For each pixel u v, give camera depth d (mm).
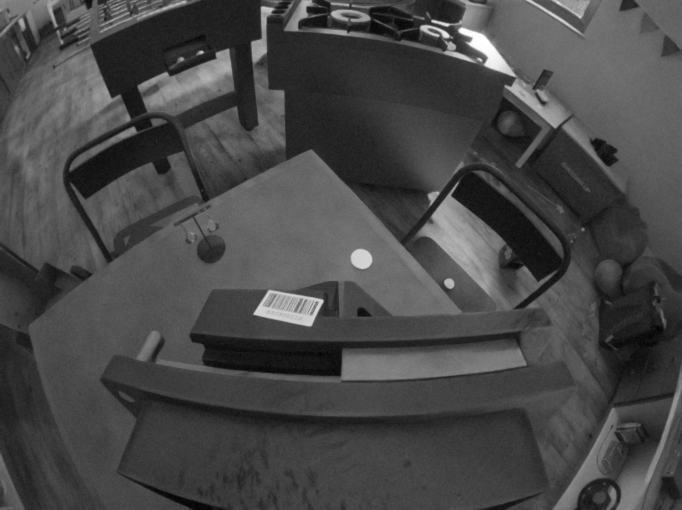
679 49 705
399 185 1472
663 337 1131
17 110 1691
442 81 928
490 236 1553
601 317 1354
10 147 1440
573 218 1756
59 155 1455
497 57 922
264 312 66
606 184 1430
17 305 710
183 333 443
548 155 1721
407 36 839
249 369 66
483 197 738
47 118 1637
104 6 1019
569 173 1646
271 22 743
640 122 1262
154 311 450
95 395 355
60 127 1590
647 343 1349
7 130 1538
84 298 430
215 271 503
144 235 807
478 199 755
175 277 486
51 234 1184
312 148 1263
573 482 844
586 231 1722
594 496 703
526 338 60
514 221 707
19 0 1767
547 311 1376
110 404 356
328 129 1165
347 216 593
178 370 51
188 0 803
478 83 913
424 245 924
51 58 2265
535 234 668
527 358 64
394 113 1079
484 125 2074
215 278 497
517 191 642
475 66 852
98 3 1062
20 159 1394
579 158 1522
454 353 58
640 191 1497
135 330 427
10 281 669
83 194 640
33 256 1098
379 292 527
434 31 939
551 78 1694
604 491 690
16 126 1571
